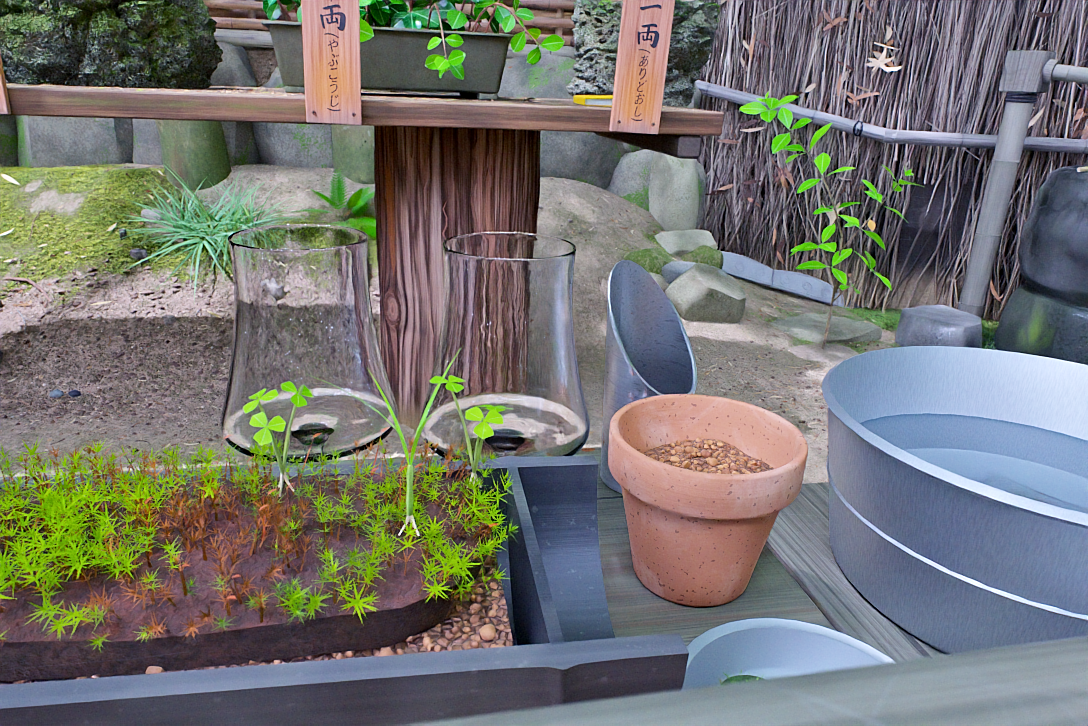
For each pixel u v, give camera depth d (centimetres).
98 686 18.9
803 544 47.9
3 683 20.1
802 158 271.8
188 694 18.8
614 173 278.5
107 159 240.8
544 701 20.7
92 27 130.3
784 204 278.8
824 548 47.5
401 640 22.1
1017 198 258.7
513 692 20.4
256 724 19.6
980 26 245.0
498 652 20.5
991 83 250.2
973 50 247.4
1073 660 8.4
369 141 233.7
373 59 144.7
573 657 20.5
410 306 155.4
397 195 149.5
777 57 267.5
